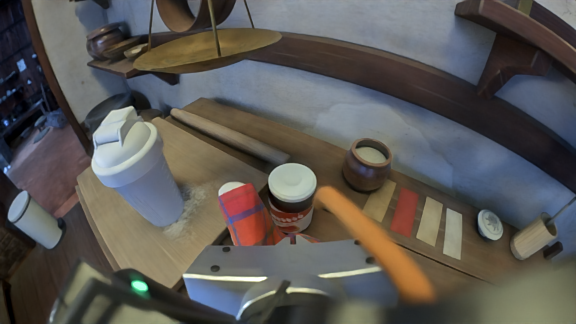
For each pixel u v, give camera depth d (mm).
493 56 220
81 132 1054
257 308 92
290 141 538
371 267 110
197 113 638
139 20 704
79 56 831
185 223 324
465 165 396
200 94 802
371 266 111
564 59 72
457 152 393
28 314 405
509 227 334
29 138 1858
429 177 477
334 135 574
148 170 227
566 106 166
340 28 378
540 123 226
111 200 342
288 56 473
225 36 263
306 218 316
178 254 283
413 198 411
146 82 1043
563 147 195
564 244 255
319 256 130
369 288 109
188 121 556
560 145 200
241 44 250
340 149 520
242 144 480
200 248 295
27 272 607
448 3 231
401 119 434
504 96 260
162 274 256
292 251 139
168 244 293
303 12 391
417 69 335
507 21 99
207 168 417
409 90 370
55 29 579
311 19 395
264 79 579
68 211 1072
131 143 207
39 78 2001
